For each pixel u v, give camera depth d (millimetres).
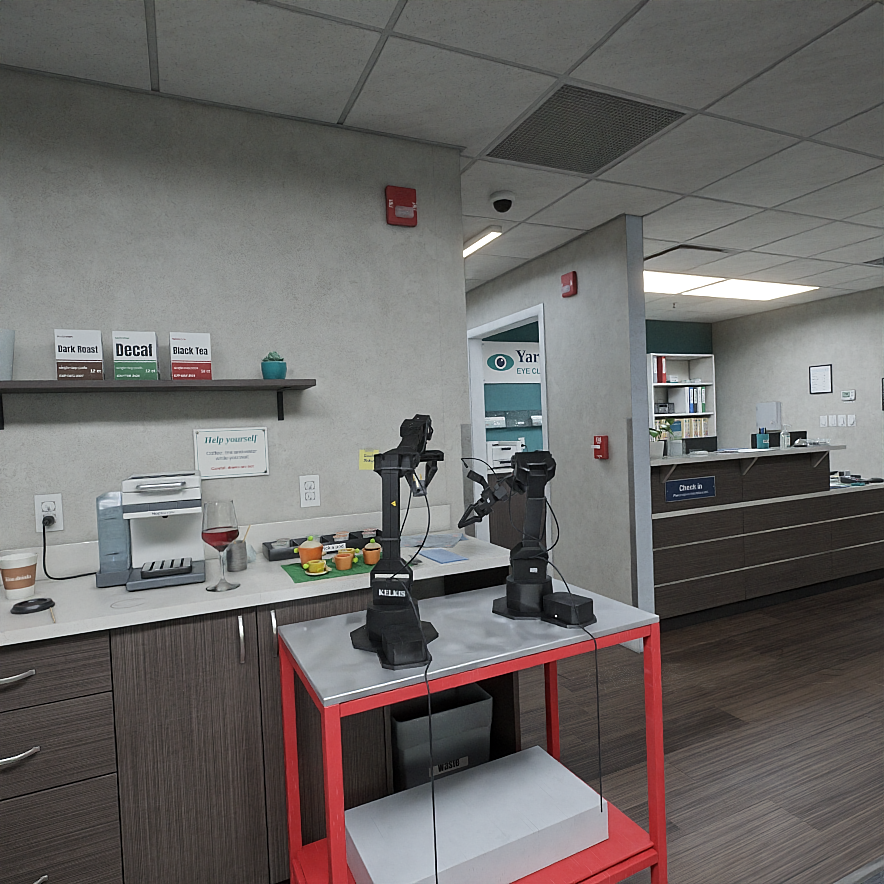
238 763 1524
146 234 1891
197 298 1956
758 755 2230
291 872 1512
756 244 3874
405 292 2264
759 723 2458
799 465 3995
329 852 1117
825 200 3112
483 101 2019
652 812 1495
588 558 3623
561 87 1972
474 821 1458
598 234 3395
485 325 4651
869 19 1675
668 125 2248
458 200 2355
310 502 2112
